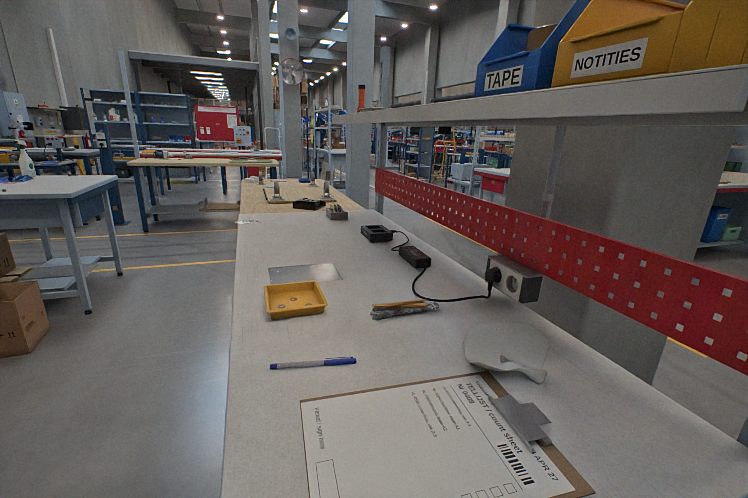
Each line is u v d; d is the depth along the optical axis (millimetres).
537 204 1265
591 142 1051
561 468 436
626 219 1037
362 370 605
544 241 779
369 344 680
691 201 1111
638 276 593
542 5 1185
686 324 531
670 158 1020
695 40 342
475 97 633
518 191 1350
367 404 525
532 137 1265
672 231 1125
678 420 523
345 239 1332
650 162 999
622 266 618
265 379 574
